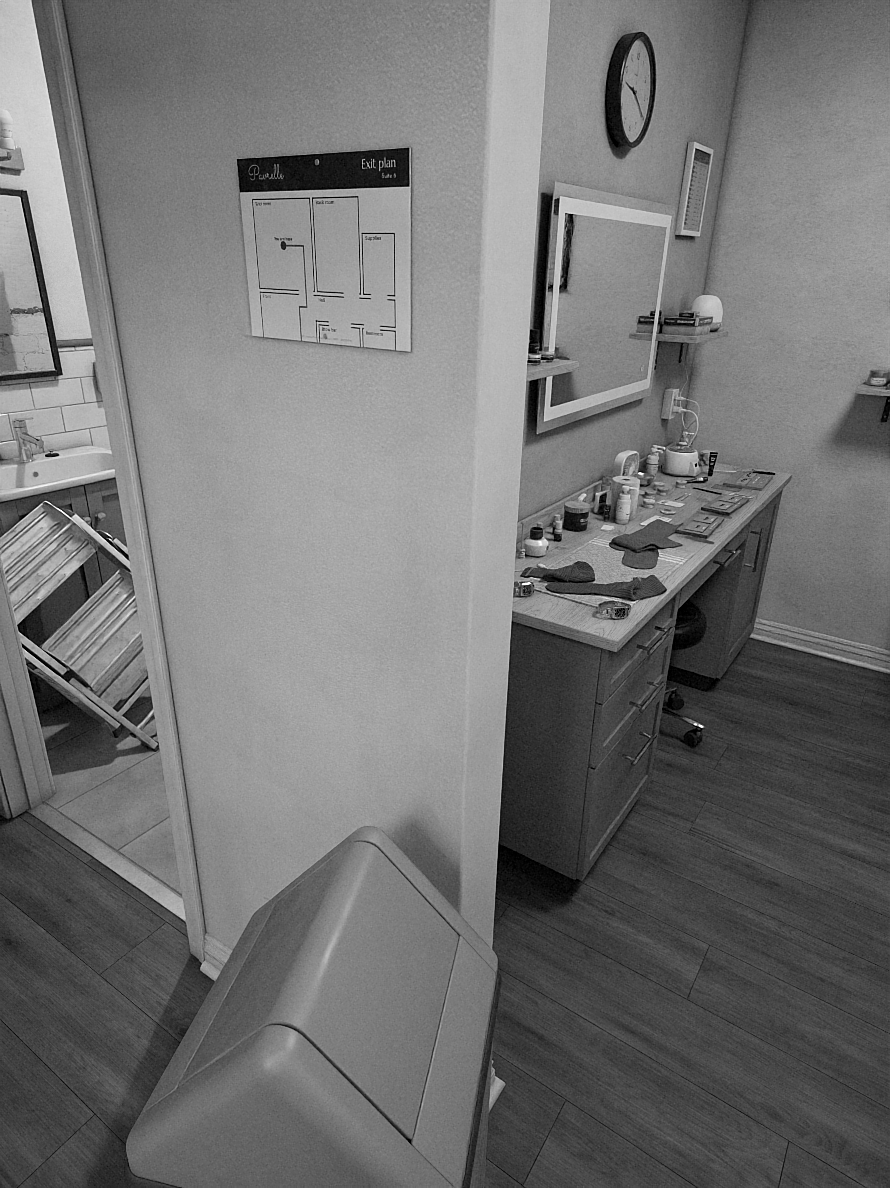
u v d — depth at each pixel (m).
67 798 2.332
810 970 1.821
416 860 1.242
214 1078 0.764
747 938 1.900
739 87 2.835
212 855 1.633
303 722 1.295
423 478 0.977
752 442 3.201
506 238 0.858
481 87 0.773
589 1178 1.402
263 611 1.258
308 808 1.370
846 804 2.386
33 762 2.258
